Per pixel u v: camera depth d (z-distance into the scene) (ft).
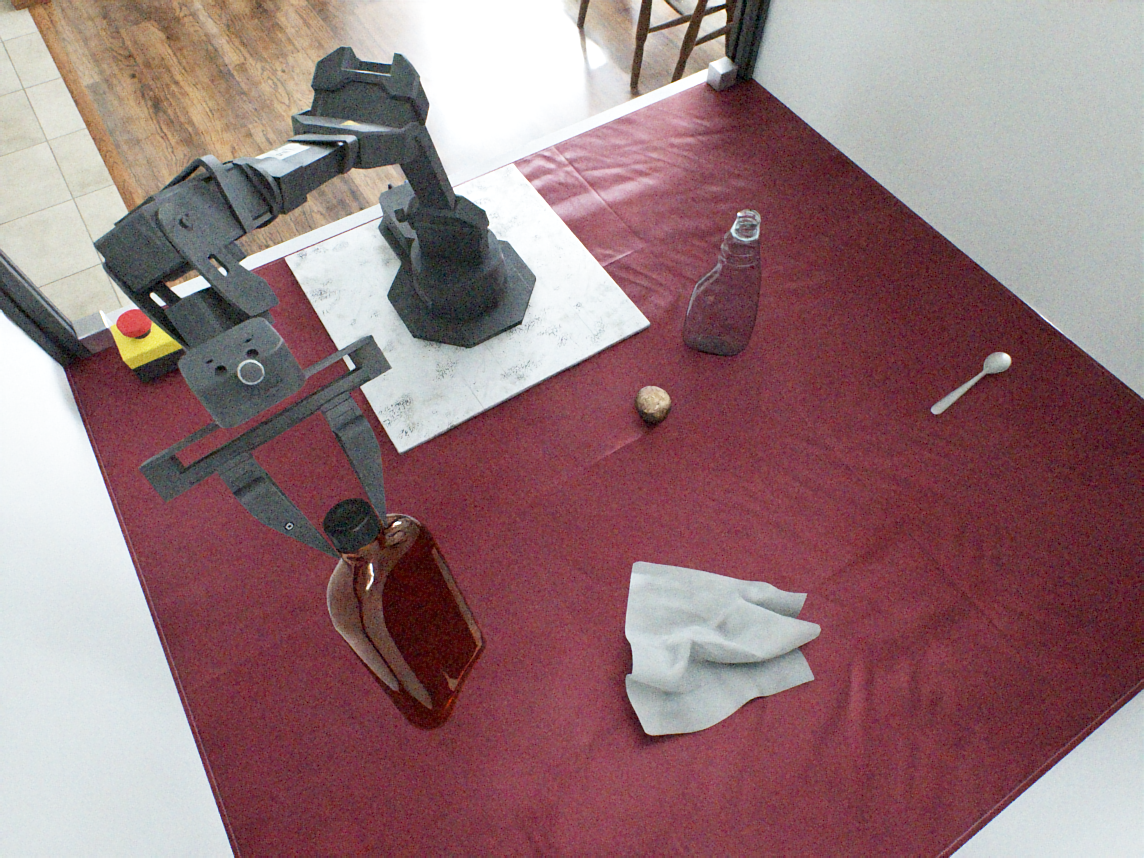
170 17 8.697
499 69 8.267
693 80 4.404
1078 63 2.857
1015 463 3.098
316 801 2.442
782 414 3.213
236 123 7.765
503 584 2.818
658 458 3.099
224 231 1.431
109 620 2.392
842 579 2.837
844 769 2.501
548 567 2.853
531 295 3.509
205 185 1.430
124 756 2.036
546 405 3.228
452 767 2.495
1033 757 2.526
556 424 3.180
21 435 2.502
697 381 3.298
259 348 1.137
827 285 3.588
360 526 1.473
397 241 3.639
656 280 3.598
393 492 3.011
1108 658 2.696
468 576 2.833
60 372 3.242
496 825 2.409
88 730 1.931
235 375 1.103
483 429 3.165
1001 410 3.230
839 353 3.381
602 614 2.761
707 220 3.806
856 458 3.105
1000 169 3.327
